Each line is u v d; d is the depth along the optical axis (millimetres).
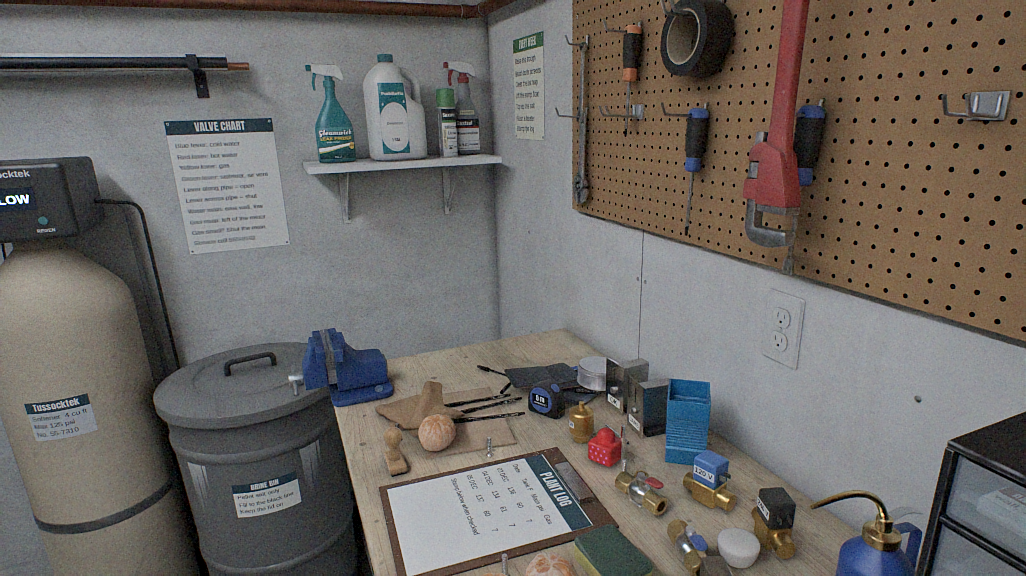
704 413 954
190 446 1448
